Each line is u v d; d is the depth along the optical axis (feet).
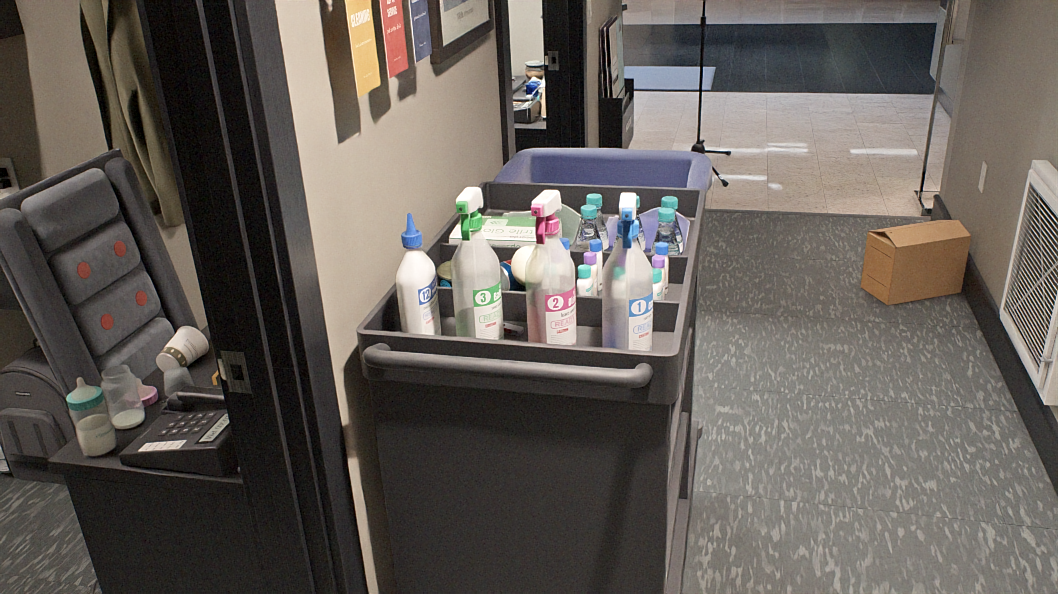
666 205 5.779
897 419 9.848
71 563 8.302
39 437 9.008
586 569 5.140
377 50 5.130
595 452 4.772
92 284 7.021
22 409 9.002
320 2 4.418
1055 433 8.731
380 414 4.988
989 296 11.385
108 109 7.791
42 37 7.990
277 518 4.863
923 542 8.088
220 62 3.768
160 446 5.358
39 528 8.778
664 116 21.874
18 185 8.739
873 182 16.901
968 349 11.153
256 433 4.629
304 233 4.278
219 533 5.450
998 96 11.662
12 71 8.213
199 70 3.762
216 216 4.059
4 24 7.787
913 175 17.169
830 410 10.061
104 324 7.093
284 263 4.172
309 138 4.393
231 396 4.558
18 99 8.330
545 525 5.067
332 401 4.696
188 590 5.746
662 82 25.126
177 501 5.411
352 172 4.903
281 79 3.978
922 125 20.236
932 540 8.106
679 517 7.485
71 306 6.914
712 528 8.373
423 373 4.760
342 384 4.946
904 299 12.356
